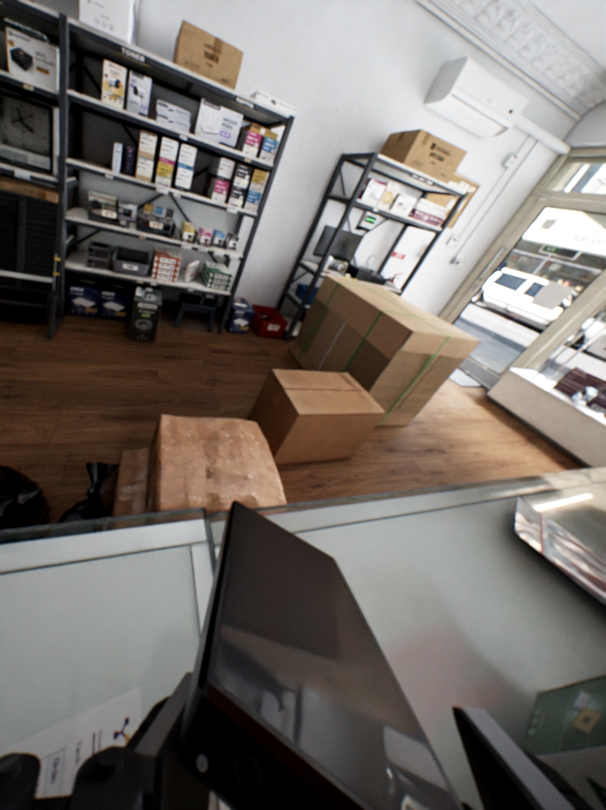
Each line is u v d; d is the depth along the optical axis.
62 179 1.634
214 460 0.939
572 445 2.255
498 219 3.095
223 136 1.740
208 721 0.056
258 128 1.769
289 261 2.767
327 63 1.984
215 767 0.053
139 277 2.078
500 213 3.057
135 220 2.189
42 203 1.596
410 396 1.855
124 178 1.710
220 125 1.705
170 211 2.153
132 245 2.340
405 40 2.018
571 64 2.274
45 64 1.405
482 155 2.640
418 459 1.765
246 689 0.061
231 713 0.056
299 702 0.063
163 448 0.939
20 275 1.664
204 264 2.467
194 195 1.851
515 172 2.815
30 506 0.829
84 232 2.203
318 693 0.067
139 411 1.495
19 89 1.664
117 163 1.668
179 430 1.039
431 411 2.330
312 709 0.063
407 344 1.552
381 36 1.973
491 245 3.272
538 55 2.232
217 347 2.294
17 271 1.654
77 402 1.437
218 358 2.155
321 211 2.502
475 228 3.084
